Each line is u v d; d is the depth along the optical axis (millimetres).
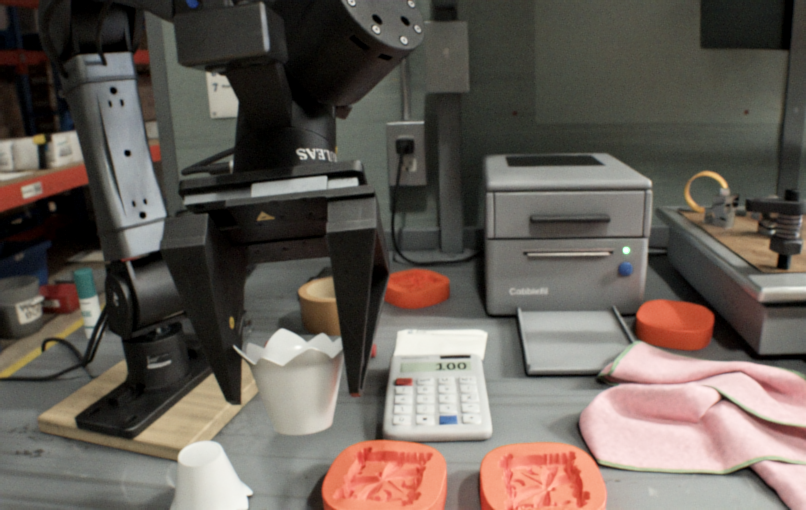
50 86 4873
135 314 553
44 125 4953
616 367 612
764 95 1040
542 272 786
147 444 528
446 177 1054
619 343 695
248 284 991
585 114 1086
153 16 1103
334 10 299
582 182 749
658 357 639
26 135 4715
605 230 762
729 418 511
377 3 313
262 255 366
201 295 311
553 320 769
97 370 702
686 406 528
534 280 791
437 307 862
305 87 333
